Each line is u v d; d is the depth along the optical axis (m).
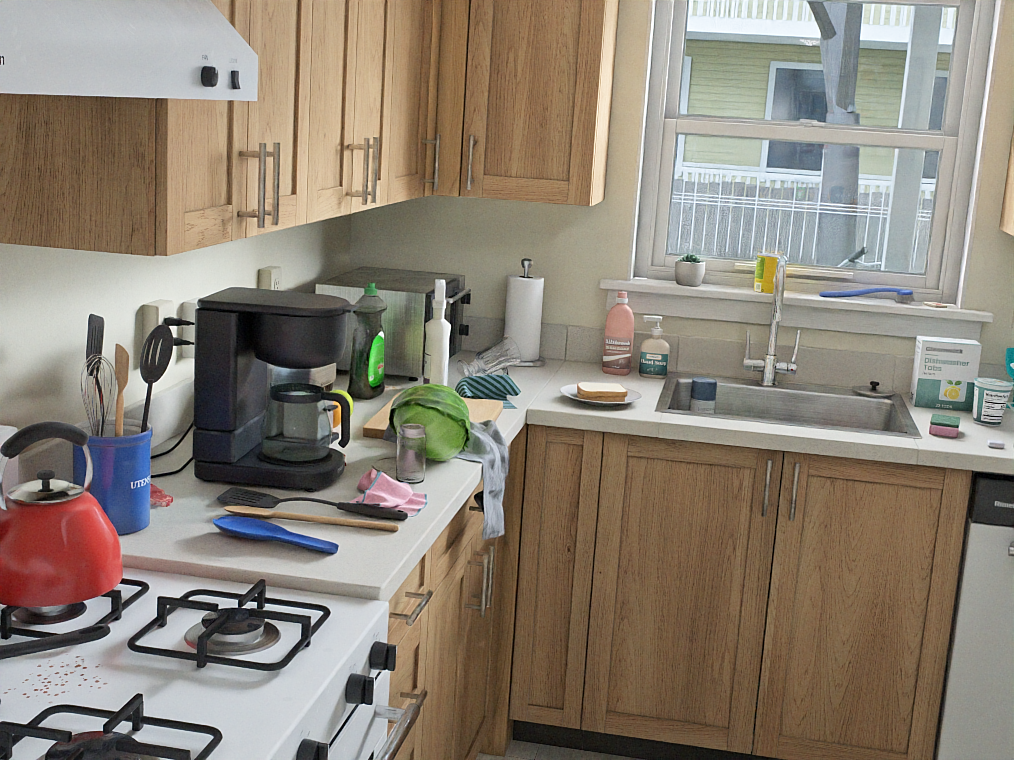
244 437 2.382
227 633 1.705
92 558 1.726
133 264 2.443
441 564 2.476
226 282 2.891
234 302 2.283
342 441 2.378
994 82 3.355
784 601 3.095
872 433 3.041
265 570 1.949
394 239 3.737
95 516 1.756
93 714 1.486
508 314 3.576
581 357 3.679
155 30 1.511
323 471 2.343
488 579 2.794
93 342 2.112
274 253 3.167
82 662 1.643
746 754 3.282
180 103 1.869
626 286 3.591
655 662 3.193
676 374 3.571
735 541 3.096
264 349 2.308
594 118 3.262
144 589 1.849
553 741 3.375
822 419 3.448
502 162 3.334
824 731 3.146
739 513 3.081
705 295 3.555
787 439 2.984
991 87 3.356
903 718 3.102
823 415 3.446
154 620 1.743
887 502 3.010
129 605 1.803
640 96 3.530
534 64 3.271
